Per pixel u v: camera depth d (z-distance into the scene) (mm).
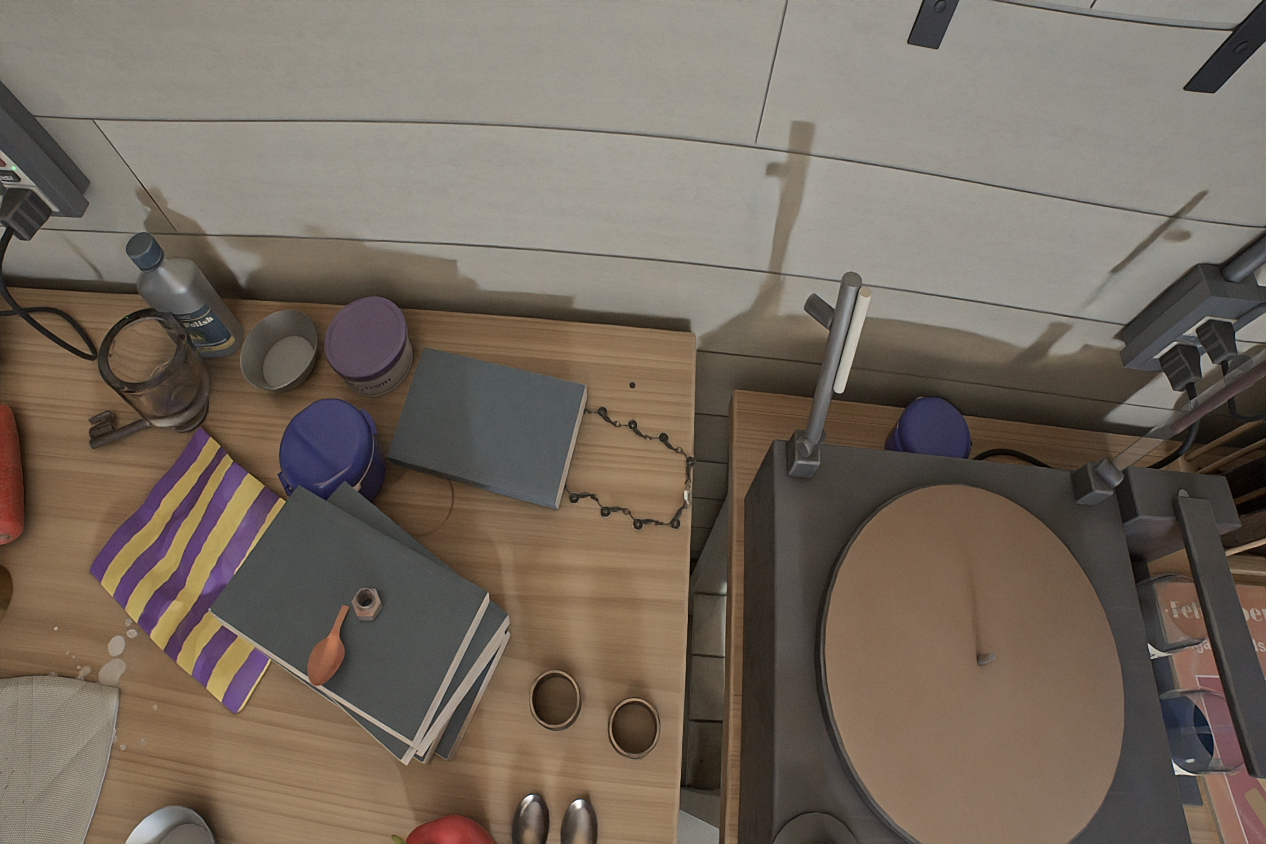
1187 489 561
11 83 485
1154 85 404
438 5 417
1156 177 466
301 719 536
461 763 528
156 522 597
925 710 482
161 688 540
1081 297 597
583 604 582
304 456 550
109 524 597
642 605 583
